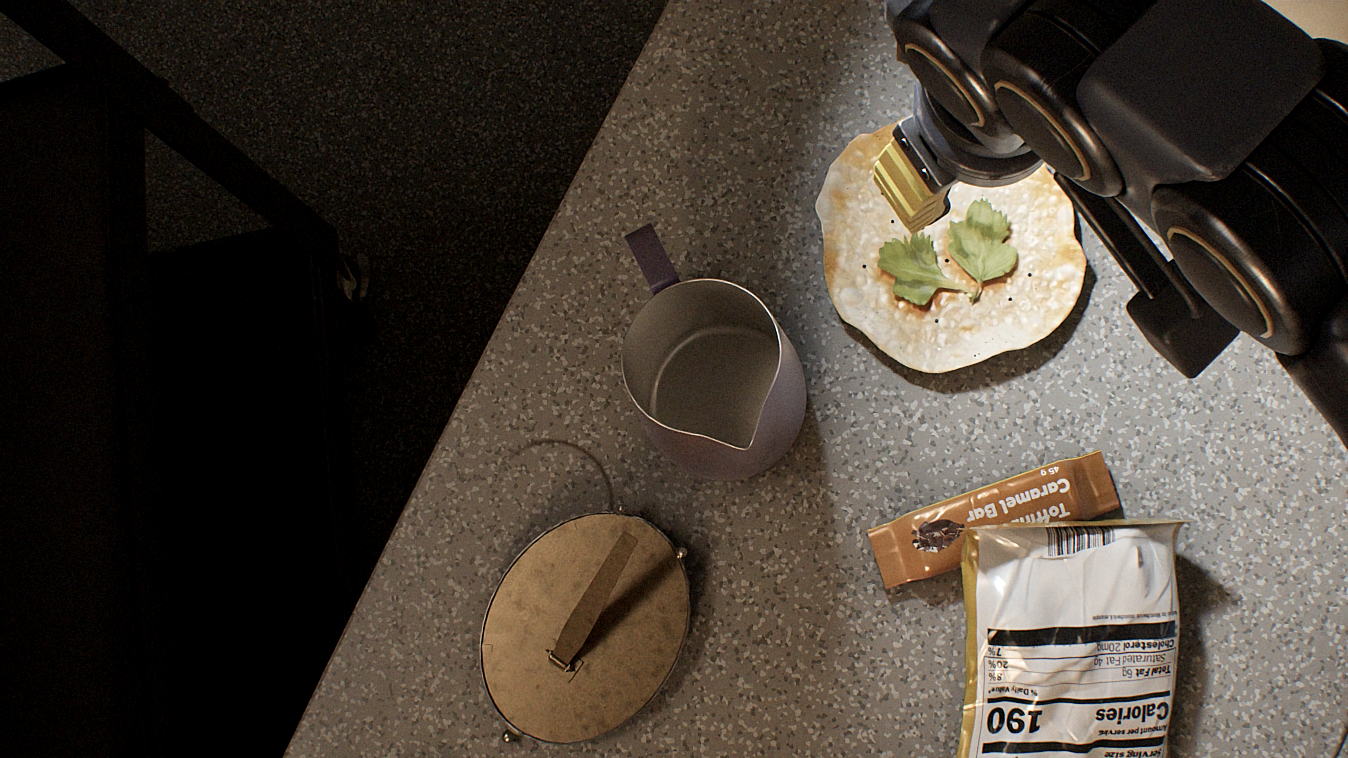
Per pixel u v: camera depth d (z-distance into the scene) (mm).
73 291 1098
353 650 773
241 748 1501
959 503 725
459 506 779
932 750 725
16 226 1117
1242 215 276
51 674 1045
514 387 786
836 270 768
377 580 778
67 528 1064
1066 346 751
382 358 1761
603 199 798
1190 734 708
